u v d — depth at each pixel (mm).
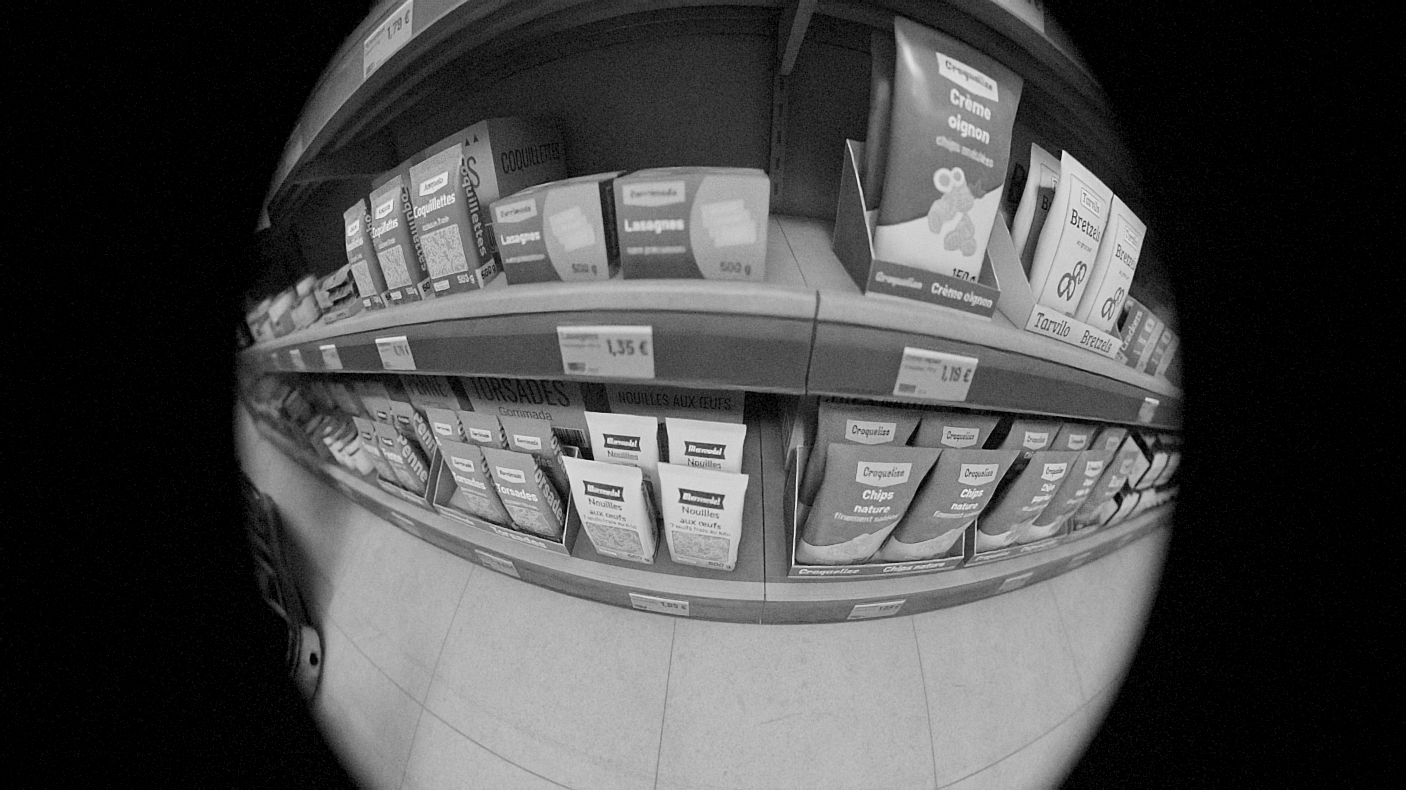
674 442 542
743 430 520
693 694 529
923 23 288
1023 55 207
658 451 563
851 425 469
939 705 446
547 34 375
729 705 513
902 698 478
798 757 432
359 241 327
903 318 300
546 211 321
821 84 493
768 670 560
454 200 312
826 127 546
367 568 588
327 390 827
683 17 411
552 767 397
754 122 561
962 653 511
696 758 441
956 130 218
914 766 373
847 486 427
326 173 336
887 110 281
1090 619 428
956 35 253
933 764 364
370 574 579
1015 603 554
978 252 288
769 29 439
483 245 379
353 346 384
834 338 321
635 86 527
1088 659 359
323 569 526
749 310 318
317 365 425
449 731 387
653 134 590
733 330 329
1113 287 234
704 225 322
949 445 460
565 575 558
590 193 306
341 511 694
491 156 367
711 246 335
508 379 653
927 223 284
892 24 308
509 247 351
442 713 408
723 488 463
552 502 538
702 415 661
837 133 549
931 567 525
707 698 524
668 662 574
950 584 507
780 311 315
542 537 579
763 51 469
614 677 544
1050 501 445
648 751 446
